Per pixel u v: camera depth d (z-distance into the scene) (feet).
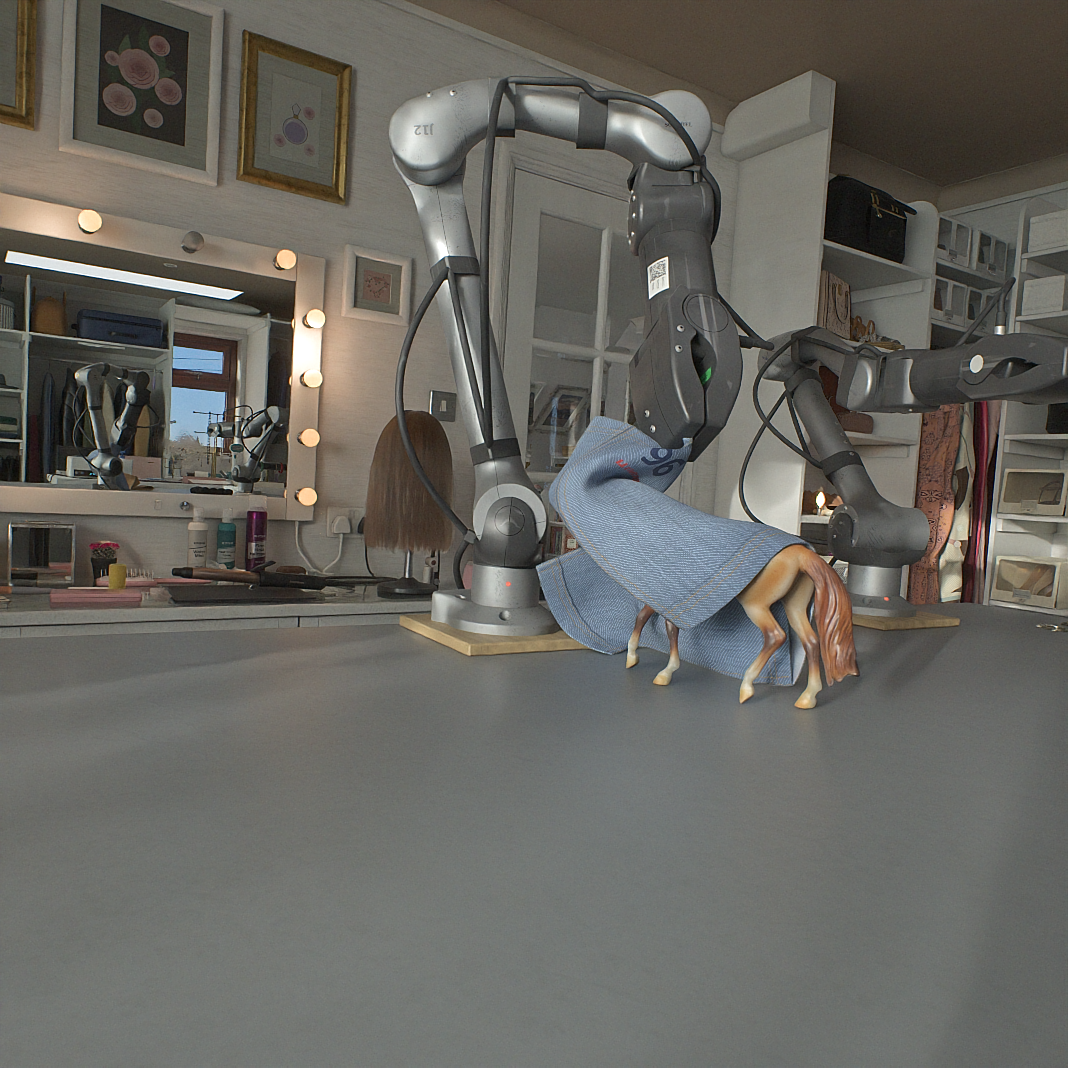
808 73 8.827
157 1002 0.765
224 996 0.780
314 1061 0.702
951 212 11.926
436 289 2.461
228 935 0.881
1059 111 9.363
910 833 1.269
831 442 3.845
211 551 7.141
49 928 0.873
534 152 8.451
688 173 2.526
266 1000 0.778
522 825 1.210
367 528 6.761
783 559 1.911
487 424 2.407
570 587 2.476
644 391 2.327
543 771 1.442
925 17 7.724
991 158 10.723
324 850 1.091
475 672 2.148
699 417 2.147
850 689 2.220
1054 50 8.140
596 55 8.679
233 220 7.019
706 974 0.864
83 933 0.868
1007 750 1.743
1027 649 3.050
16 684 1.777
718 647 2.206
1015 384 2.760
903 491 10.441
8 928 0.869
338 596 6.287
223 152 6.934
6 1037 0.707
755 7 7.732
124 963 0.821
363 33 7.480
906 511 3.549
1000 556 9.948
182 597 5.762
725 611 2.168
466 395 2.562
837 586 1.851
